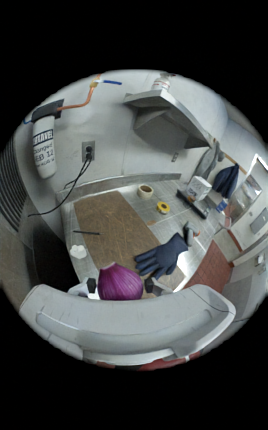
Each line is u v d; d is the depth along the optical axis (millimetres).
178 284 308
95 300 58
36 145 93
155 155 600
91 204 466
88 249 326
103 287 93
